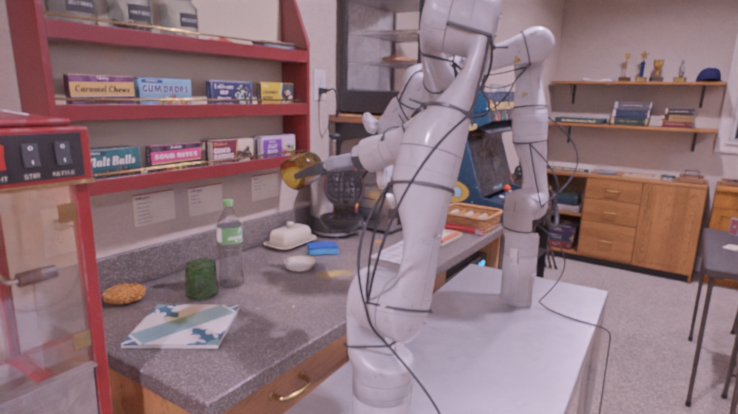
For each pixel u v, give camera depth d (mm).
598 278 4142
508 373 1079
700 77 3948
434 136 683
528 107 1326
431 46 732
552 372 1088
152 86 1306
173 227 1496
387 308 669
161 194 1445
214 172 1433
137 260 1393
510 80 3723
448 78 839
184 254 1519
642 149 4457
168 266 1479
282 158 1655
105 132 1277
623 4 4338
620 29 4383
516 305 1419
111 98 1162
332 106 2032
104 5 1230
